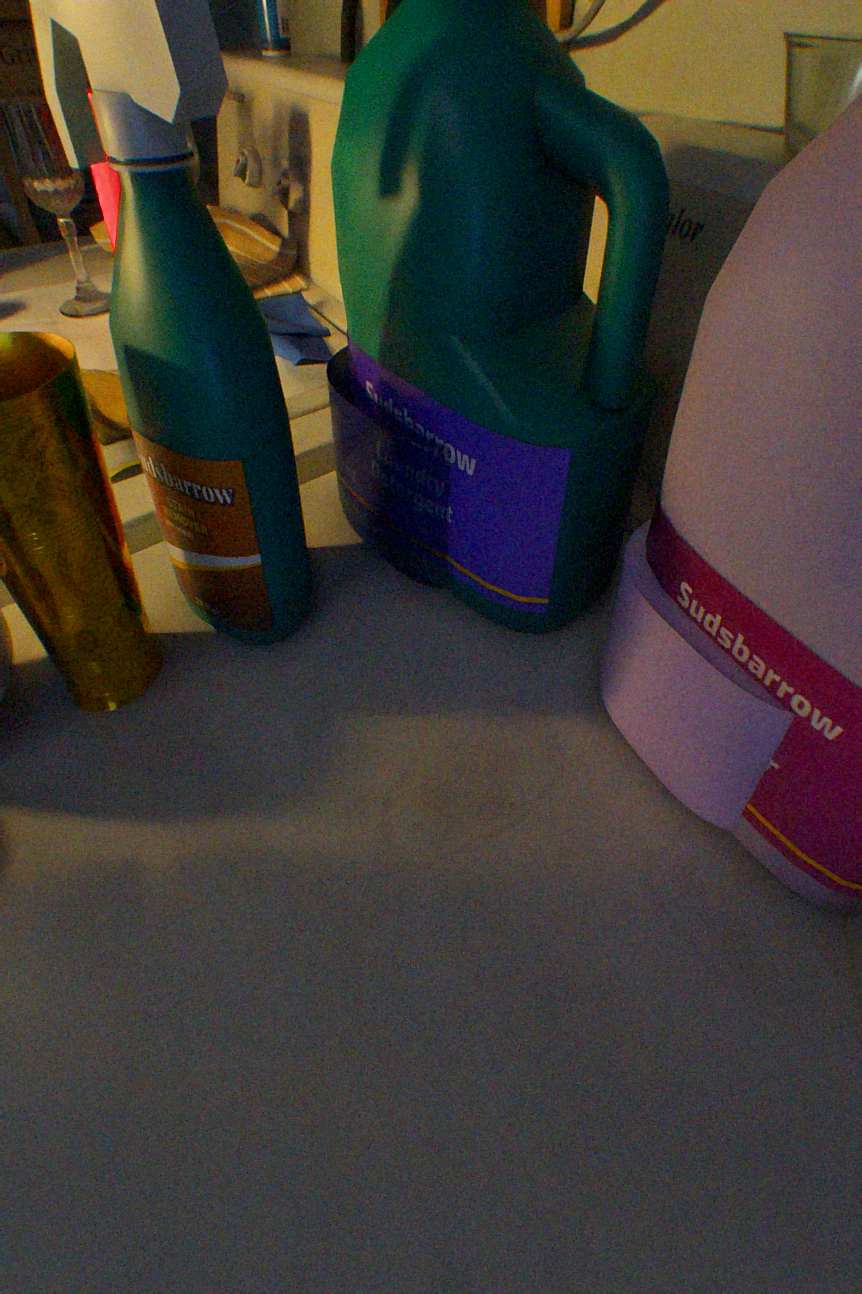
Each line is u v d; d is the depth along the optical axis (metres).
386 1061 0.205
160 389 0.253
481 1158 0.188
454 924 0.236
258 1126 0.192
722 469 0.210
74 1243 0.173
